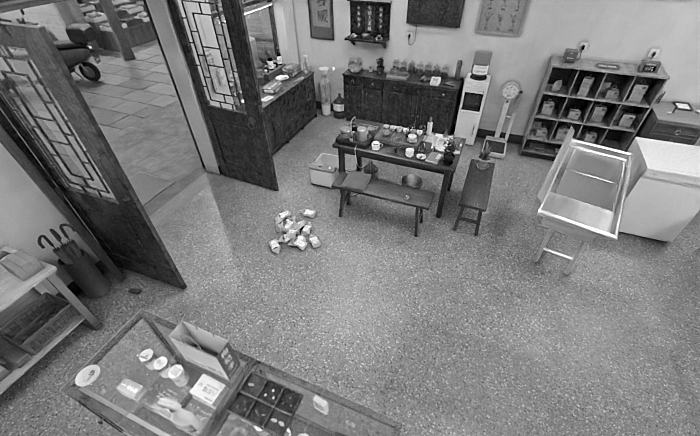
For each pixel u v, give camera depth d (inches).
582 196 131.27
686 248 144.67
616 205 112.29
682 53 155.77
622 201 110.53
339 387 104.08
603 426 95.66
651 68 154.22
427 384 104.49
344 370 107.88
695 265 137.84
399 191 146.44
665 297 126.78
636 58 163.03
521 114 198.26
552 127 189.07
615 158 134.15
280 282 133.47
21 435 95.33
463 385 104.18
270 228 156.03
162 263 122.93
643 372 106.57
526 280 133.10
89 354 112.54
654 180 131.23
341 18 203.22
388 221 158.78
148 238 114.28
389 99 205.69
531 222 157.39
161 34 143.50
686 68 158.44
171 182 182.32
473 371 107.28
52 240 117.89
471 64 191.91
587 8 158.58
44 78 80.59
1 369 97.03
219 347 68.59
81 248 127.74
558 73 178.34
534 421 96.74
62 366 109.66
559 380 105.01
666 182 130.12
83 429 96.29
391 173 187.33
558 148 197.13
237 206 167.77
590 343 113.77
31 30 72.13
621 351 111.64
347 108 226.45
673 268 136.81
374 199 170.82
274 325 119.74
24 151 102.94
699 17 146.63
